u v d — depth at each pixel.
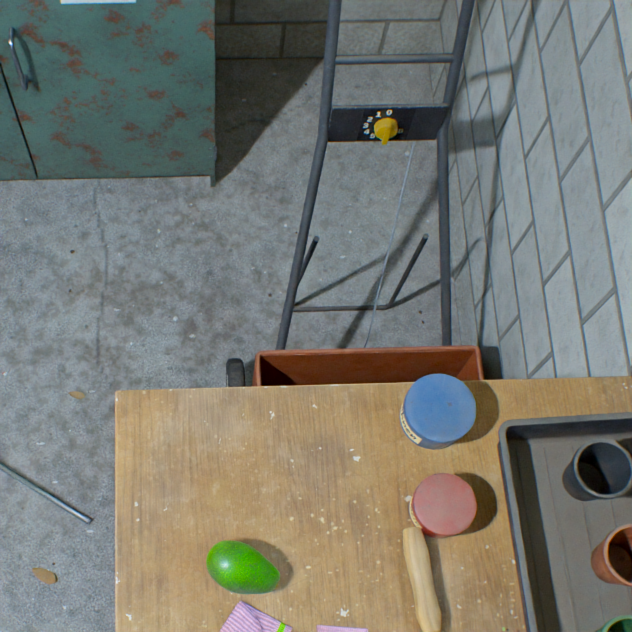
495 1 1.766
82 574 1.911
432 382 1.077
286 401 1.119
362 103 2.245
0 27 1.617
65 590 1.901
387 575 1.062
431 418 1.065
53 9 1.580
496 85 1.775
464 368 1.788
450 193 2.121
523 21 1.619
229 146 2.204
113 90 1.795
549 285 1.535
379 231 2.148
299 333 2.072
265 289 2.101
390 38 2.221
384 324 2.082
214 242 2.132
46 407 2.012
